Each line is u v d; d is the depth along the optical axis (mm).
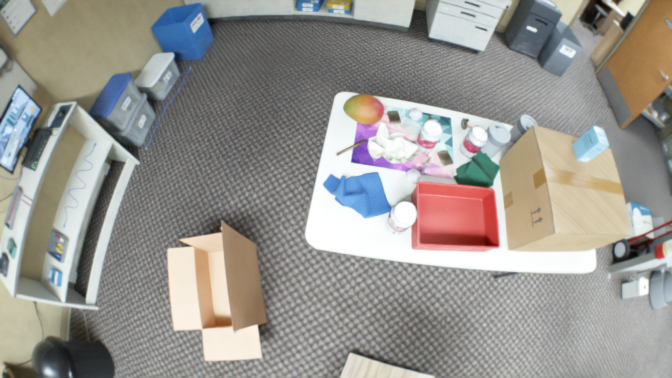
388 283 1449
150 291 1359
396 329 1346
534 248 728
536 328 1306
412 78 2066
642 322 1179
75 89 1182
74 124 1210
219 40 2274
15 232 655
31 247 895
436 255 787
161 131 1833
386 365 1206
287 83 2012
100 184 1623
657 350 995
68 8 840
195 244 1282
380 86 2015
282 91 1977
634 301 1280
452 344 1302
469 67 2171
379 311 1386
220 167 1712
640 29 1362
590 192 608
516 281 1439
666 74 1140
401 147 912
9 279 547
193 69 2109
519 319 1339
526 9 1892
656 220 1330
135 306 1306
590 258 767
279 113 1891
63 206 1179
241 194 1639
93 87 1359
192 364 1205
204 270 1373
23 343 618
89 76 1286
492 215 776
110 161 1712
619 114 2046
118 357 1141
